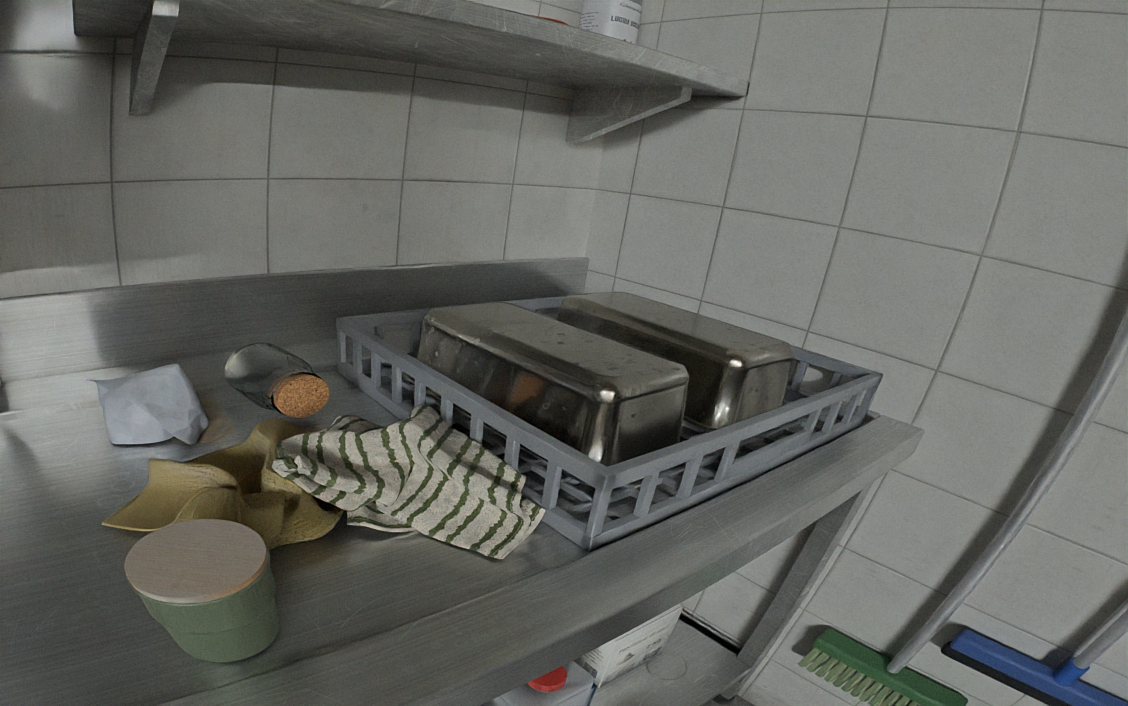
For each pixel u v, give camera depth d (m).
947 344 0.725
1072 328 0.604
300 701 0.277
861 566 0.876
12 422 0.537
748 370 0.683
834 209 0.796
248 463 0.537
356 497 0.459
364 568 0.421
